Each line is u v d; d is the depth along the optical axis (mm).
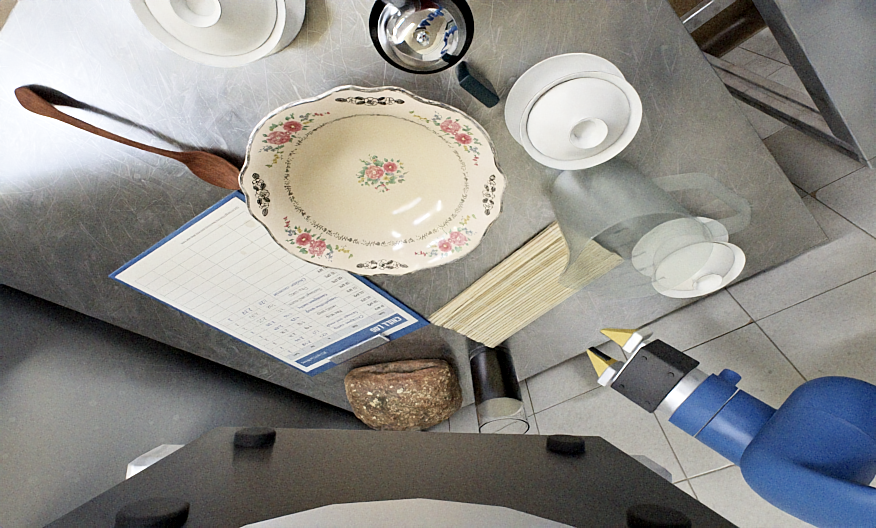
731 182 537
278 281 598
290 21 384
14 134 450
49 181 487
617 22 411
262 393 765
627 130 420
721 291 788
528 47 422
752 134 496
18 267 564
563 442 78
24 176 481
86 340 630
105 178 488
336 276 598
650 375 511
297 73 426
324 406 836
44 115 424
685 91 459
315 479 60
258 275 589
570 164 439
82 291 597
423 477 63
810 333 660
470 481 62
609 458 75
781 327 690
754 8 1202
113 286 594
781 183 542
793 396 420
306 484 58
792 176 839
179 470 62
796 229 594
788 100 740
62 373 585
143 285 589
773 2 473
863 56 511
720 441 463
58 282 584
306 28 401
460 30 377
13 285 583
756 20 1190
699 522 52
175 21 329
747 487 595
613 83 392
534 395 906
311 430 85
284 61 418
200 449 71
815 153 838
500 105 458
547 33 414
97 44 400
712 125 486
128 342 668
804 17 479
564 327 704
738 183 539
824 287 686
